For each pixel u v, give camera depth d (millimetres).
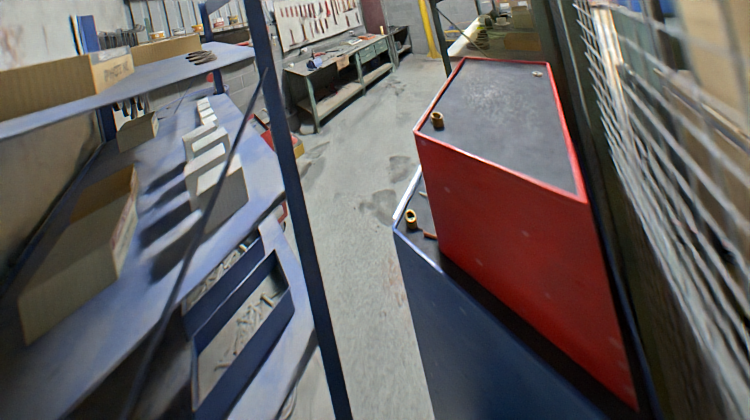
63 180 592
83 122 762
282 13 2819
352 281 1039
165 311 282
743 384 175
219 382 366
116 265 339
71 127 683
